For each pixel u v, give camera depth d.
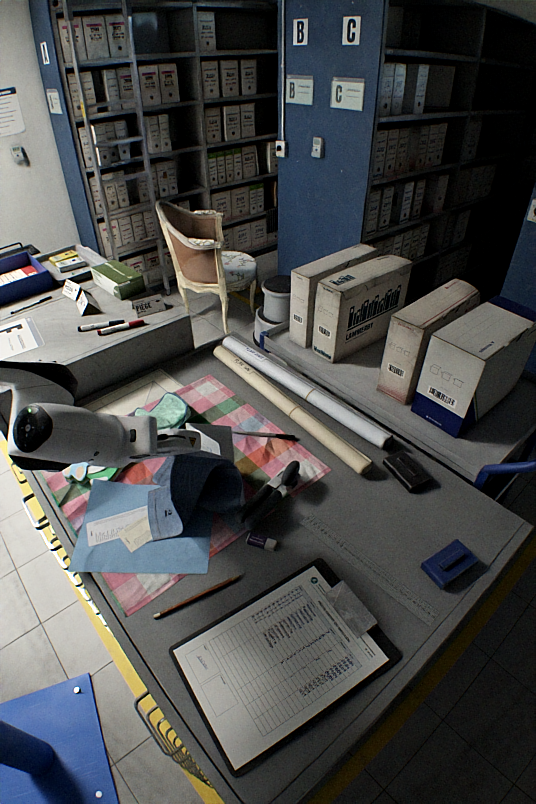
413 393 1.238
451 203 2.980
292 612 0.758
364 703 0.647
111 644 1.550
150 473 1.010
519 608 1.612
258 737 0.611
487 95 3.213
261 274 3.909
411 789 1.188
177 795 1.193
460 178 2.909
